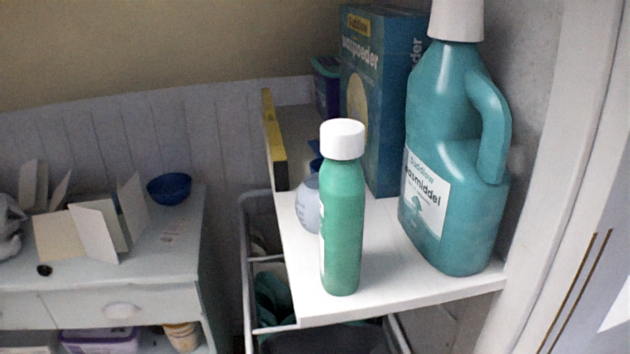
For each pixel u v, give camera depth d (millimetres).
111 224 825
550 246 326
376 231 486
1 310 795
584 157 279
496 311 420
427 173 397
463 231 372
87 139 1067
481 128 374
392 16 439
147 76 944
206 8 708
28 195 1015
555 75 296
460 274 398
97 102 1009
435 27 360
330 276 379
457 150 372
